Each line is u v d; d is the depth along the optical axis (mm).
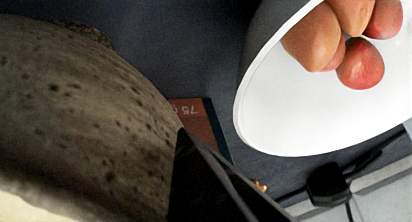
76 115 68
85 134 67
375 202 525
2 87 63
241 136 178
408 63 221
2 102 61
